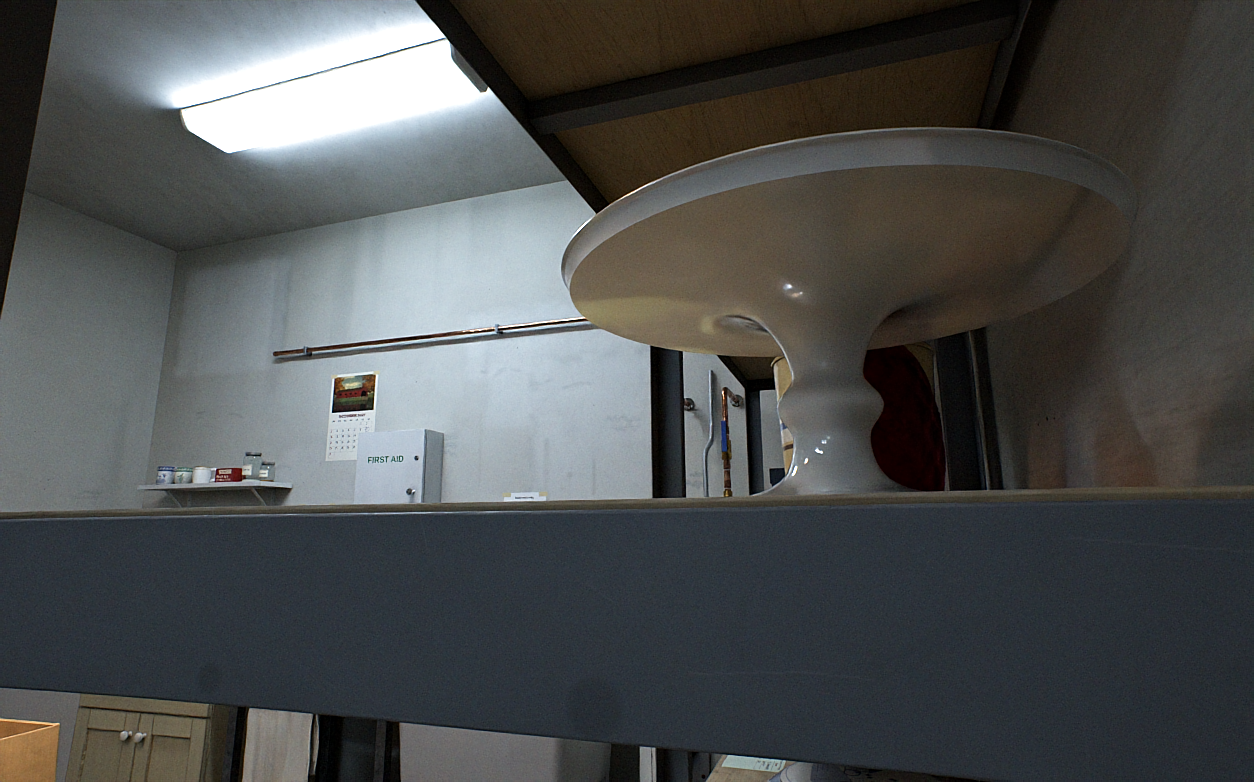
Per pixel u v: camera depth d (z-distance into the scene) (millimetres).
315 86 2480
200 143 2915
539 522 131
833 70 625
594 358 3015
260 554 151
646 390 2907
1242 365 323
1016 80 668
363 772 2986
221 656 149
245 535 154
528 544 131
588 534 127
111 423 3609
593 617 124
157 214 3560
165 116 2727
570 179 801
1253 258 309
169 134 2849
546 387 3064
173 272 4003
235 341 3740
